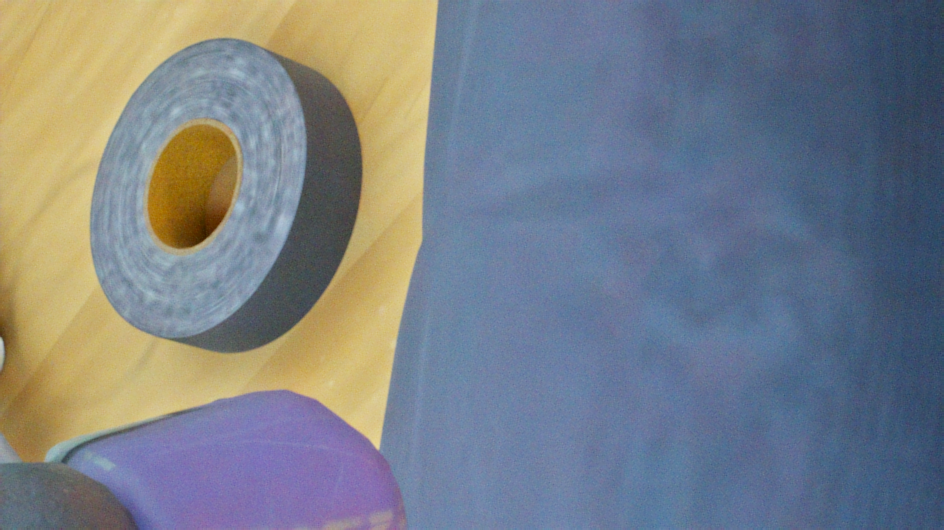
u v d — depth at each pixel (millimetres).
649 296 301
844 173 307
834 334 302
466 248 317
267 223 539
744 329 299
